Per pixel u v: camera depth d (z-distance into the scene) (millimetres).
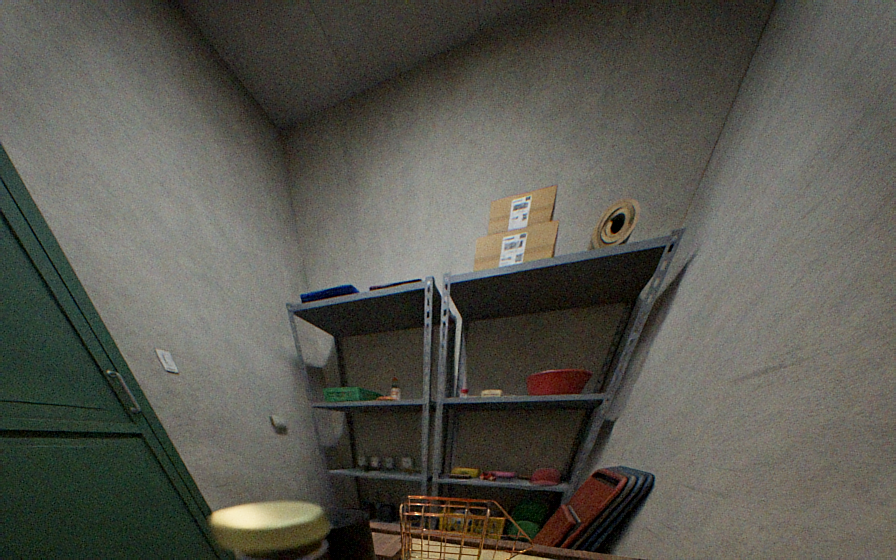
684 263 943
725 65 867
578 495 1098
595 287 1121
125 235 940
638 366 1134
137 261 980
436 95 1085
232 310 1300
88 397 962
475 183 1185
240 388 1425
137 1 845
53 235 811
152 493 1201
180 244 1074
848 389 331
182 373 1183
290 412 1752
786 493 372
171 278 1074
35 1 704
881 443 286
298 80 1114
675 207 1051
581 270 1013
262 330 1455
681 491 609
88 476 1010
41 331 842
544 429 1663
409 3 911
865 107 411
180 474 1269
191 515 1374
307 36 991
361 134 1213
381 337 1669
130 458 1105
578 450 1667
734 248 660
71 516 996
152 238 1000
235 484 1531
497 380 1594
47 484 927
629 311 1246
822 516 322
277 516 82
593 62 937
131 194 929
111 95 844
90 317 913
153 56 899
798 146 533
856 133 414
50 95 754
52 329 859
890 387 291
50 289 833
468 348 1550
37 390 862
